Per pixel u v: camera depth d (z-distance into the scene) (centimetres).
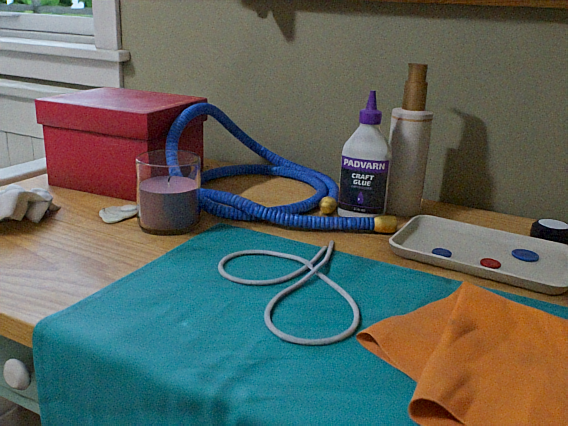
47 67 117.3
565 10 73.3
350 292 57.7
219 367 44.8
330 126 93.1
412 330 50.0
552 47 75.2
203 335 49.2
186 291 56.5
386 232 72.9
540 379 44.4
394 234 69.3
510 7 76.1
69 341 47.7
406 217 79.7
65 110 80.2
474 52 79.8
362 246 69.3
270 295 56.4
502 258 66.7
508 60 78.1
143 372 44.4
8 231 69.1
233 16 95.6
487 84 80.2
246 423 40.4
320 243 69.7
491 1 75.7
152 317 51.6
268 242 68.9
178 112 82.2
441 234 73.1
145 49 106.0
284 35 92.3
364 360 46.7
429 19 81.3
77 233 69.4
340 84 90.2
